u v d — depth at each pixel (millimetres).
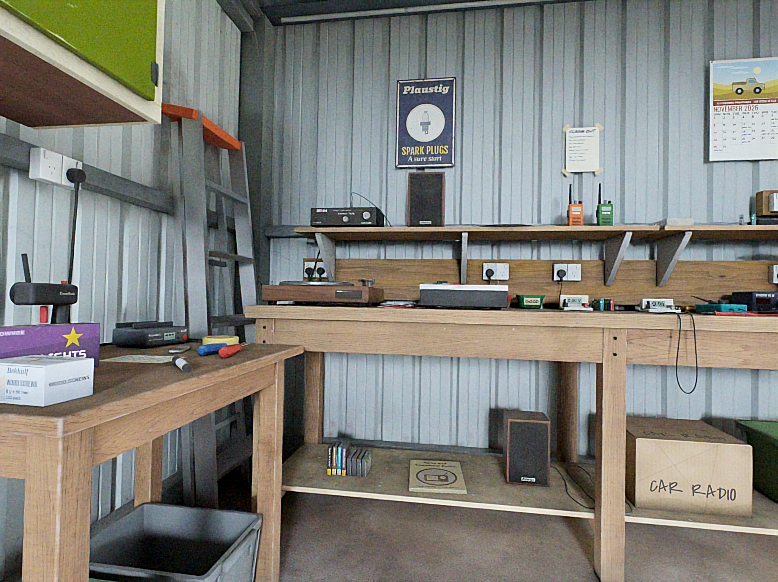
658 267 1907
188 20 1776
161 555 1283
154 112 987
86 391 630
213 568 1005
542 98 2092
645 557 1502
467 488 1598
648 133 2014
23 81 817
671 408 1975
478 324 1432
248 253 1889
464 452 2043
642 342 1354
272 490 1263
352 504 1846
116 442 677
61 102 905
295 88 2283
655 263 1933
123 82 876
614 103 2040
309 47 2276
